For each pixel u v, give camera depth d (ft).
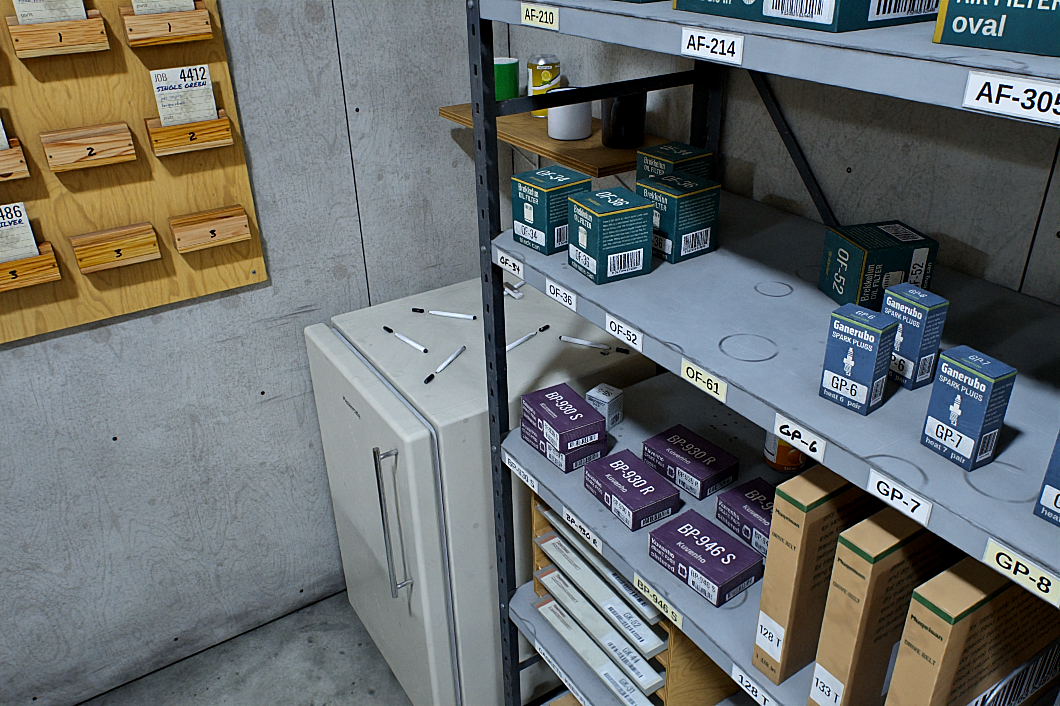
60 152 4.788
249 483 6.500
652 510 3.983
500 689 5.990
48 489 5.681
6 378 5.271
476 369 5.312
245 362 6.097
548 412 4.426
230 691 6.545
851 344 2.609
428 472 4.850
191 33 4.915
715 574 3.533
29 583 5.861
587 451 4.413
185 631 6.705
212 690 6.557
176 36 4.879
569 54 5.660
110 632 6.348
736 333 3.175
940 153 3.621
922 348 2.712
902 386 2.805
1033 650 2.837
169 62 5.036
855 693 2.898
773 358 2.999
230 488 6.428
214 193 5.470
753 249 3.910
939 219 3.708
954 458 2.423
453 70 6.093
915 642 2.492
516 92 5.795
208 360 5.940
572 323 5.848
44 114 4.794
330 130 5.777
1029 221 3.380
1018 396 2.739
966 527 2.231
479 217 4.093
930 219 3.745
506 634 5.333
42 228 5.011
